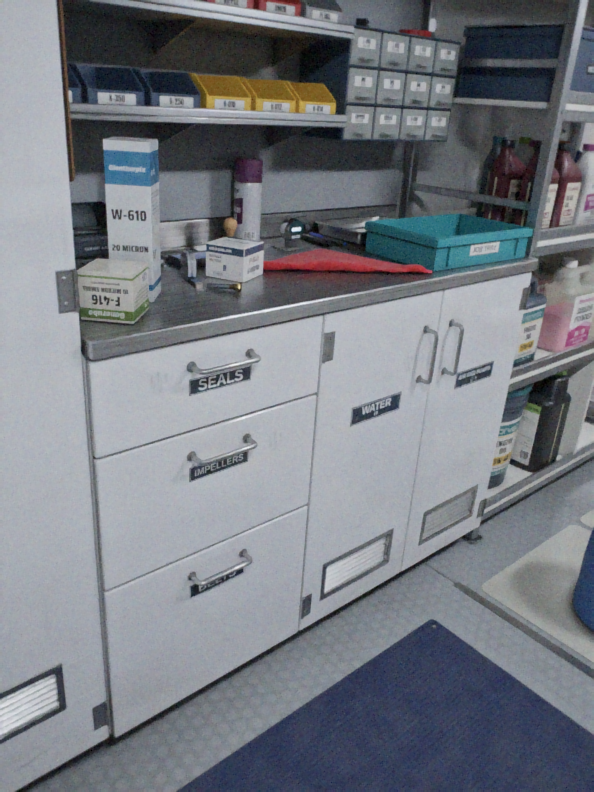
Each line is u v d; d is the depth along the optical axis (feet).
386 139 5.430
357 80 4.978
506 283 5.403
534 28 5.387
